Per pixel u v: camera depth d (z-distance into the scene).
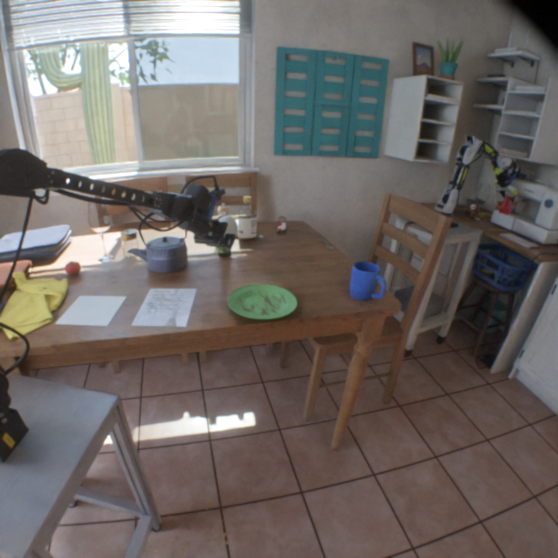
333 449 1.374
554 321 1.385
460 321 2.235
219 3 1.403
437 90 1.686
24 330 0.839
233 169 1.827
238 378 1.777
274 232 1.508
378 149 1.905
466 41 1.622
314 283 1.068
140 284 1.067
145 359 1.909
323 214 2.102
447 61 1.469
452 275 2.021
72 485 0.576
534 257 1.387
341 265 1.193
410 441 1.397
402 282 2.519
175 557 1.008
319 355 1.310
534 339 1.500
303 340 2.063
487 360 1.785
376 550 1.010
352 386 1.154
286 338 0.992
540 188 1.485
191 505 1.175
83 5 1.287
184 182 1.832
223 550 1.033
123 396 1.655
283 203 2.017
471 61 1.692
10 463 0.576
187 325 0.864
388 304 0.954
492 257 1.700
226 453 1.377
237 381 1.757
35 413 0.690
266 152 1.834
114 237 1.480
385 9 1.488
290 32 1.505
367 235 2.241
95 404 0.721
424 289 1.243
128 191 0.681
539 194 1.495
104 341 0.812
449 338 2.060
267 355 1.941
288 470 1.303
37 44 1.333
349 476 1.268
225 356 1.935
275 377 1.782
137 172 1.801
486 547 0.966
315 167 1.929
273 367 1.851
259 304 0.938
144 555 1.009
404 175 2.048
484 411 1.515
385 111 1.805
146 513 1.014
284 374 1.801
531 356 1.527
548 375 1.431
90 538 1.045
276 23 1.472
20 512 0.495
